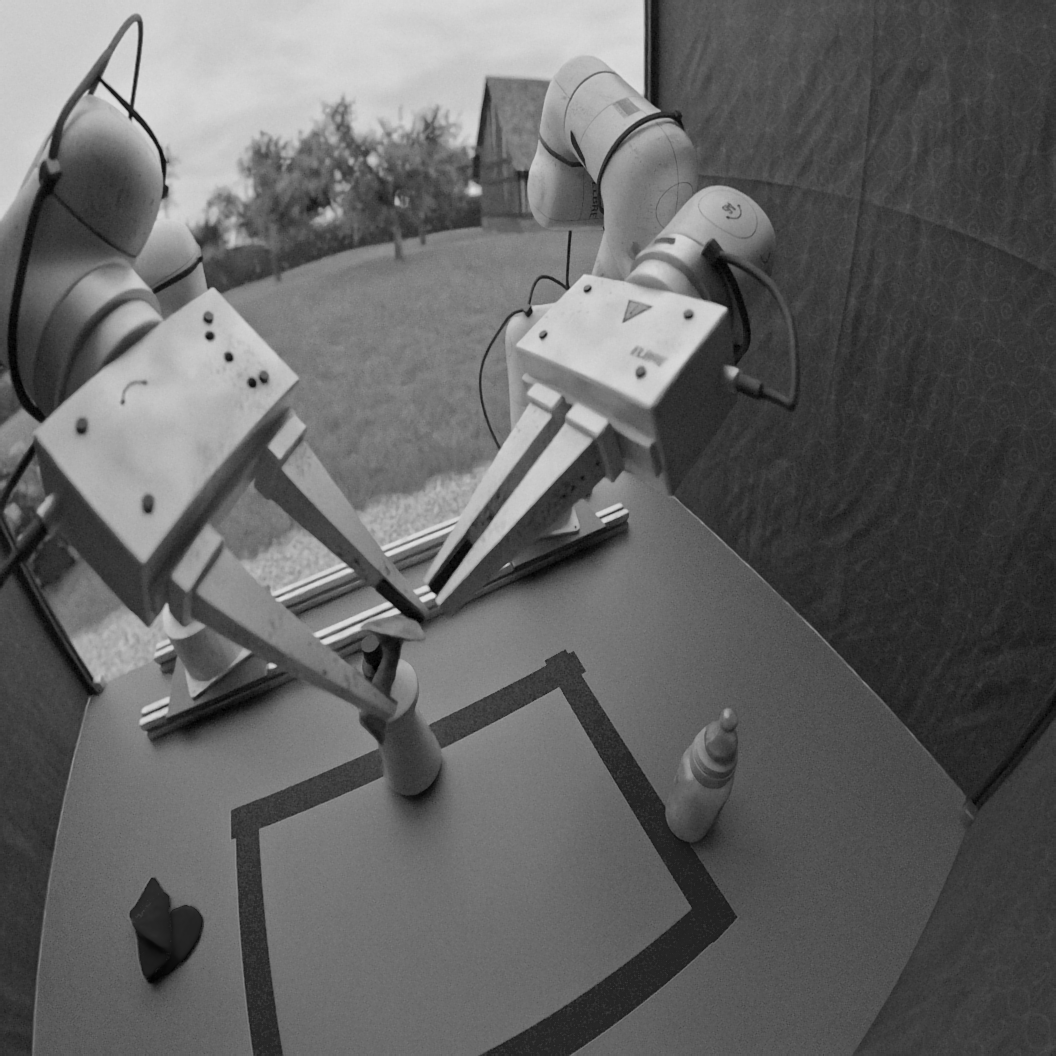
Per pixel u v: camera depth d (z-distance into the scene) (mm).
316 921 342
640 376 201
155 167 133
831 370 463
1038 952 101
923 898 298
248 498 2621
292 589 640
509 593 668
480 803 442
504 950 337
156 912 287
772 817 403
